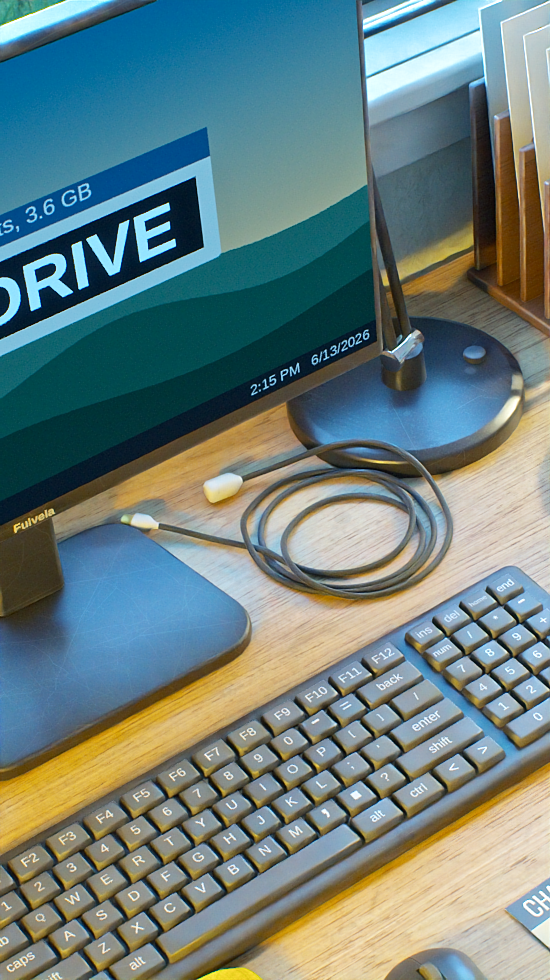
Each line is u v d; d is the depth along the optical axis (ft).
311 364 4.751
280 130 4.366
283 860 4.148
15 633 4.708
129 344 4.422
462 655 4.516
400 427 5.086
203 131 4.255
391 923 4.099
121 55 4.053
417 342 5.155
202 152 4.280
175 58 4.128
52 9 3.996
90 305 4.312
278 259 4.539
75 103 4.048
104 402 4.462
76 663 4.625
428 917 4.102
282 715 4.406
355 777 4.287
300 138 4.407
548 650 4.497
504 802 4.297
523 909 4.094
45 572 4.736
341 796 4.250
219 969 4.051
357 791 4.256
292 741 4.356
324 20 4.289
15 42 3.923
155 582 4.793
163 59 4.113
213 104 4.235
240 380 4.652
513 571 4.693
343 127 4.458
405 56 5.323
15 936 4.050
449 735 4.347
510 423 5.111
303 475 5.066
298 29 4.263
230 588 4.818
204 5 4.104
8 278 4.161
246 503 5.027
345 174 4.527
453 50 5.325
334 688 4.476
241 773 4.303
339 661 4.531
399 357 5.113
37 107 4.004
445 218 5.674
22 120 4.000
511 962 4.011
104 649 4.649
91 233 4.221
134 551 4.875
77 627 4.706
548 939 4.038
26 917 4.080
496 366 5.234
